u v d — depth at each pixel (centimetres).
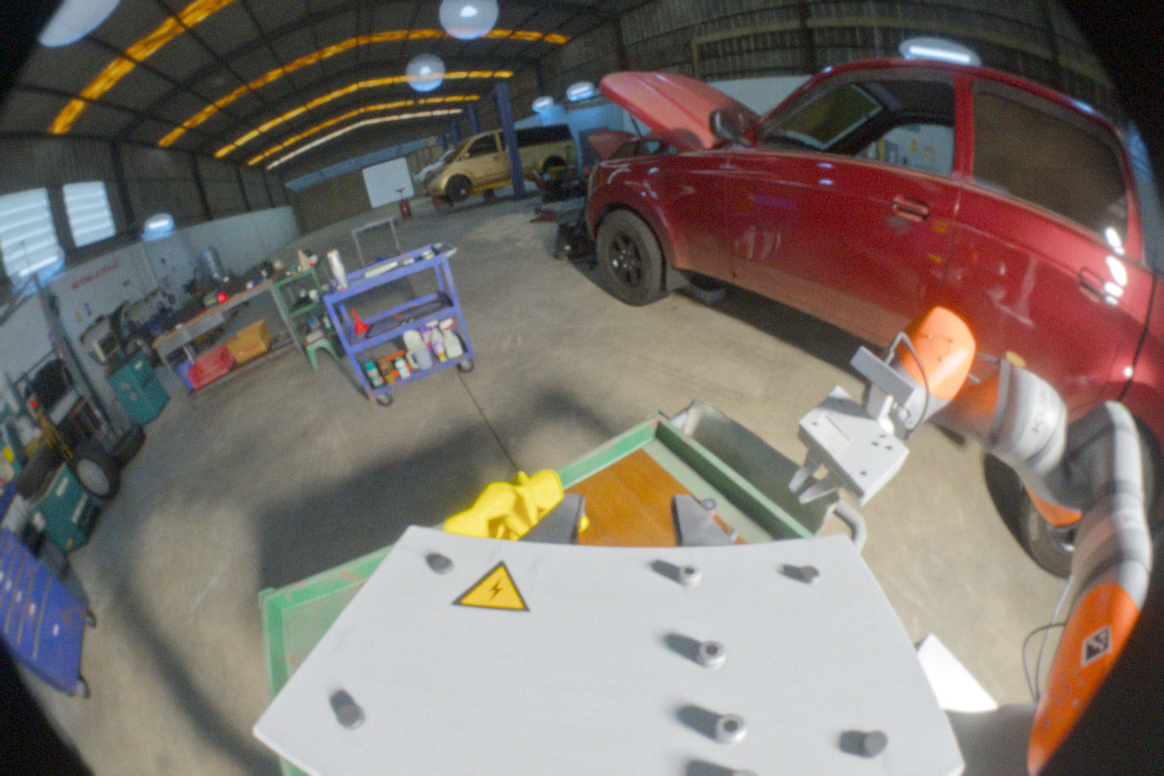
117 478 153.6
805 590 6.7
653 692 5.1
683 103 194.9
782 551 8.2
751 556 8.3
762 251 158.9
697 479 53.7
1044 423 18.2
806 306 150.8
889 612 5.1
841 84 94.0
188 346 271.6
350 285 185.4
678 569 8.3
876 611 5.3
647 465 57.6
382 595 7.6
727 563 8.2
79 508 105.8
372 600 7.4
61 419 169.0
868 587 6.0
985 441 27.6
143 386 245.3
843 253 118.9
